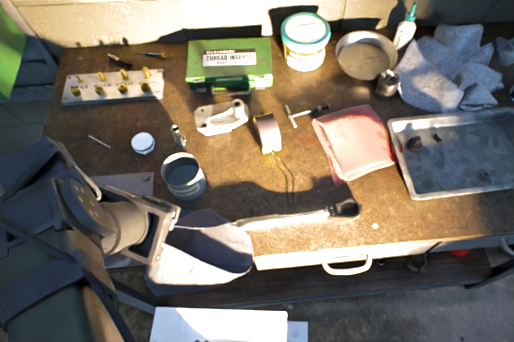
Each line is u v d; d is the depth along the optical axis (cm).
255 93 83.3
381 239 67.9
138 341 140.7
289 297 133.5
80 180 32.8
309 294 134.1
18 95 99.6
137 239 43.3
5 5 76.6
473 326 145.1
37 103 105.1
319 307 147.6
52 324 20.8
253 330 58.8
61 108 80.6
